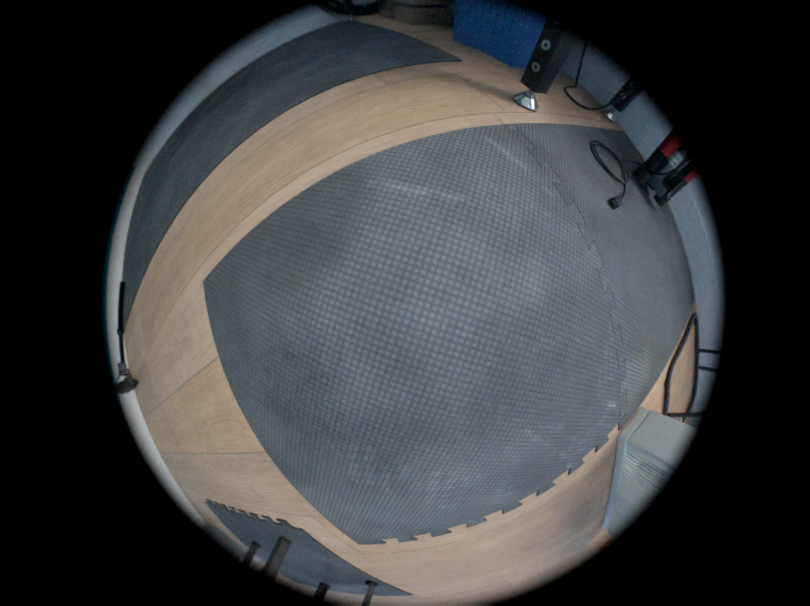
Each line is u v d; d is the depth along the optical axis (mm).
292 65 259
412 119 228
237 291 212
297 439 200
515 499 186
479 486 191
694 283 192
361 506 191
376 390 202
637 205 209
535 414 196
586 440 189
